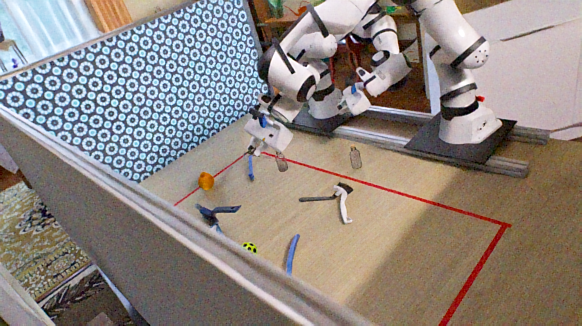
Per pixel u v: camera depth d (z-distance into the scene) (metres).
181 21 1.899
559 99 2.273
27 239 3.173
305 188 1.523
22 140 0.855
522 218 1.130
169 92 1.928
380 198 1.360
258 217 1.447
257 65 1.166
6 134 1.075
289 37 1.145
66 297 2.464
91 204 0.632
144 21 1.763
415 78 3.834
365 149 1.644
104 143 1.763
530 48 2.103
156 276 0.559
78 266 2.699
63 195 0.880
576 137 2.491
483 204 1.214
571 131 2.465
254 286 0.283
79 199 0.709
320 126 1.820
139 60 1.797
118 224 0.547
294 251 1.213
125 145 1.830
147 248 0.487
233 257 0.321
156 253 0.462
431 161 1.460
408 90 3.656
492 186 1.269
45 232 3.192
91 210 0.674
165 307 0.678
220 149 1.992
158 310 0.782
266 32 5.791
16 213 3.609
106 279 1.846
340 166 1.587
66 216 1.167
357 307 1.025
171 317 0.694
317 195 1.466
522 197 1.197
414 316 0.963
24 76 1.509
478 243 1.096
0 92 1.468
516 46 2.089
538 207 1.149
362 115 1.898
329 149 1.719
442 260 1.079
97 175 0.509
